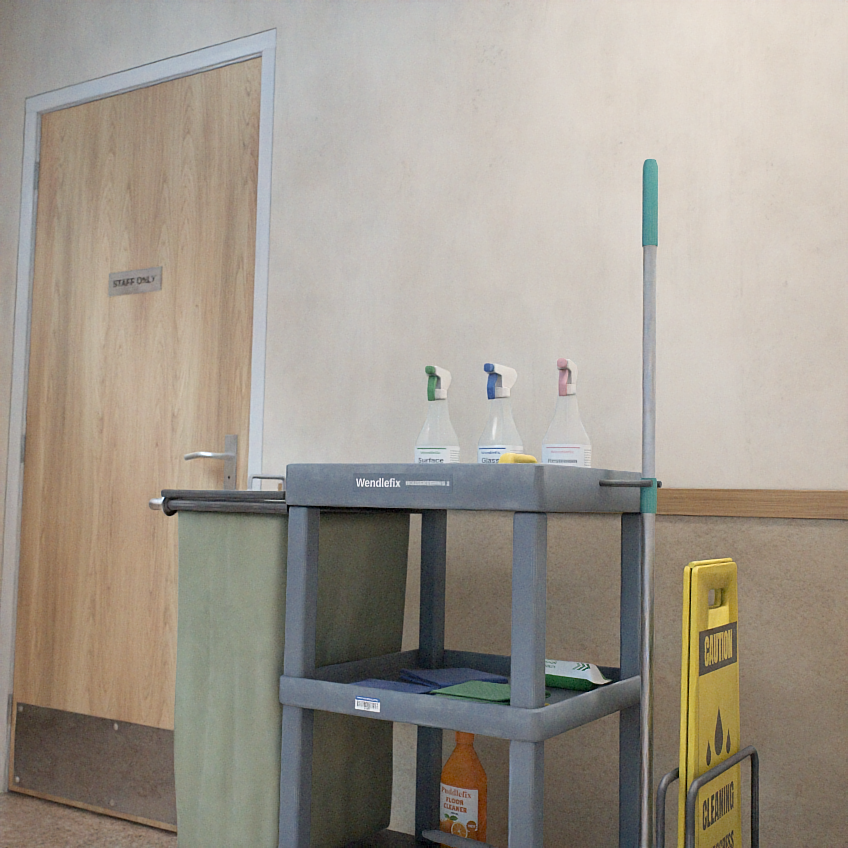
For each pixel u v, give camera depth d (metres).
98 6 3.311
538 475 1.672
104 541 3.140
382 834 2.302
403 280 2.623
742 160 2.195
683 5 2.289
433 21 2.633
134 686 3.030
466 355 2.511
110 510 3.136
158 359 3.077
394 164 2.664
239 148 2.970
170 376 3.047
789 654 2.071
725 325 2.188
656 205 1.859
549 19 2.460
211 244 3.000
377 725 2.224
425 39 2.642
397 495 1.804
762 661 2.097
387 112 2.687
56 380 3.308
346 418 2.684
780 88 2.165
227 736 2.026
